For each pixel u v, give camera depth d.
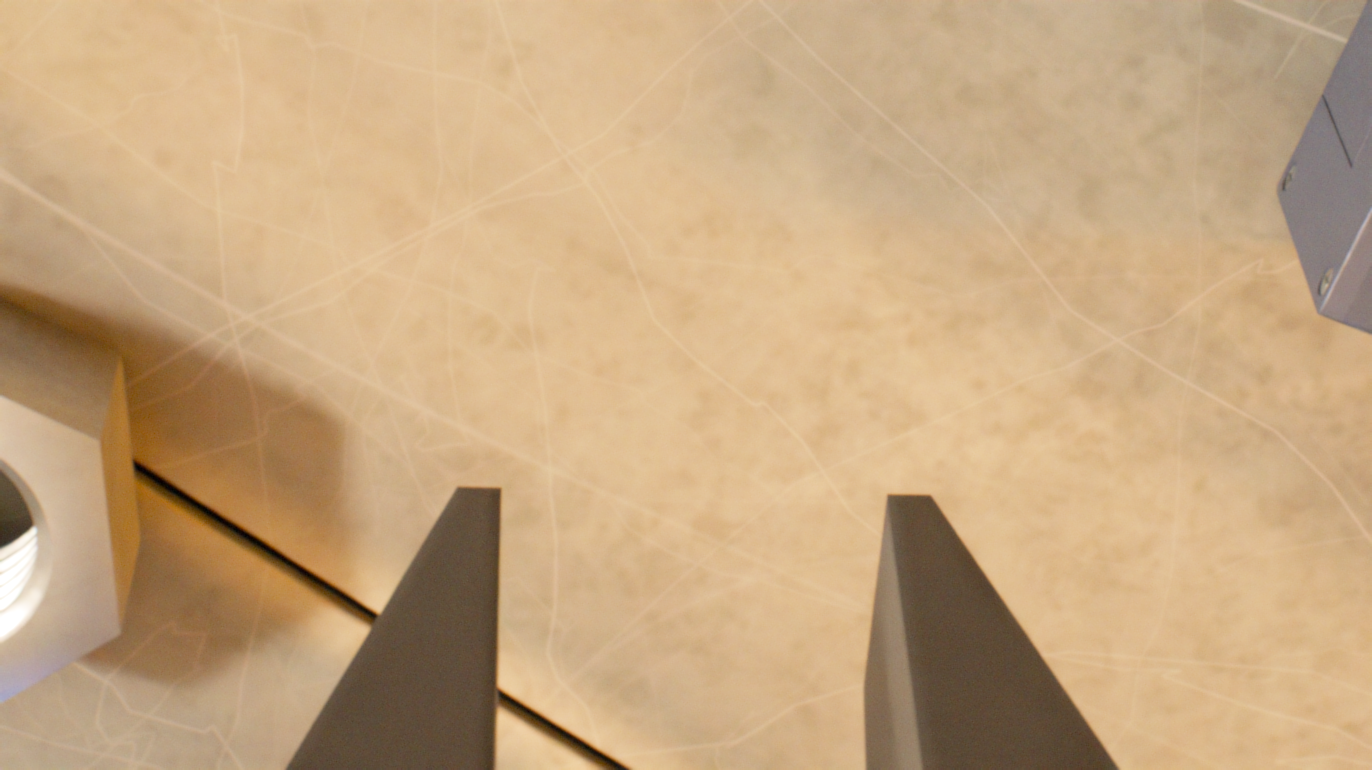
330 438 0.288
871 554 0.296
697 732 0.300
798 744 0.302
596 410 0.289
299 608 0.293
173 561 0.290
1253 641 0.303
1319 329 0.293
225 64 0.276
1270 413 0.295
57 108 0.276
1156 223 0.288
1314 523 0.299
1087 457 0.295
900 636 0.112
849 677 0.300
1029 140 0.284
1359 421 0.296
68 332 0.281
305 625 0.293
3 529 0.288
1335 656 0.304
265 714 0.296
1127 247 0.289
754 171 0.283
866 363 0.290
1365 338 0.294
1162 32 0.282
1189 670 0.303
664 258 0.285
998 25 0.281
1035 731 0.107
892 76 0.281
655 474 0.292
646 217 0.284
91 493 0.269
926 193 0.285
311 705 0.296
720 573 0.295
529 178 0.281
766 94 0.281
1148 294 0.290
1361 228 0.260
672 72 0.280
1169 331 0.292
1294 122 0.286
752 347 0.288
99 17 0.273
